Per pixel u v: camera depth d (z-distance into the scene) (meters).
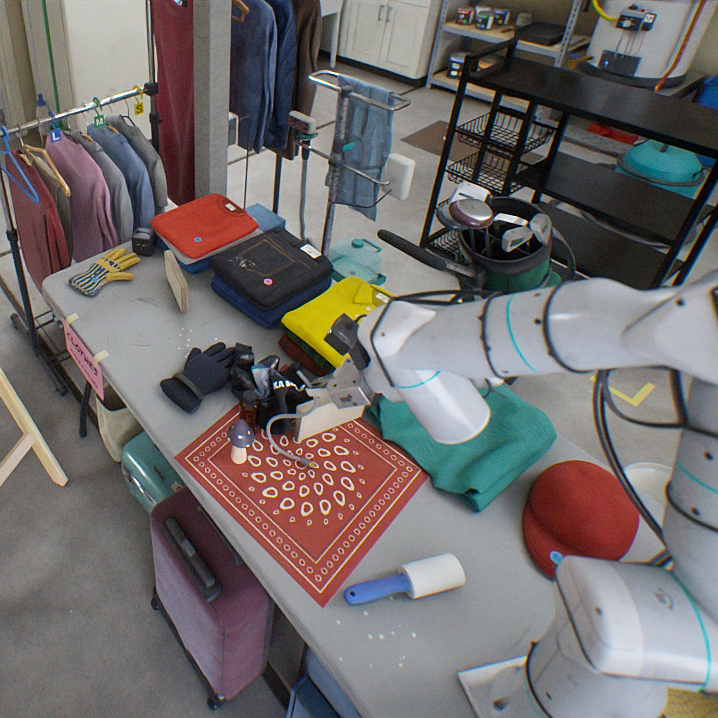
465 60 2.442
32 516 1.977
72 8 3.439
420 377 0.870
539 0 4.270
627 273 2.271
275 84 2.350
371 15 4.843
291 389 1.378
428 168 3.721
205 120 2.039
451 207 1.499
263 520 1.201
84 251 2.502
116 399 2.141
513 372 0.760
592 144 3.858
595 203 2.230
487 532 1.157
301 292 1.667
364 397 1.058
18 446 1.908
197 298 1.770
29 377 2.480
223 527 1.211
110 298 1.792
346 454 1.313
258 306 1.626
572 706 0.761
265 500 1.236
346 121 2.176
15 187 2.289
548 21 4.266
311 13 2.304
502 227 1.790
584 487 1.122
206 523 1.438
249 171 3.816
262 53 2.240
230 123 2.100
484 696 0.935
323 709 1.261
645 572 0.706
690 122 2.002
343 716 1.244
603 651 0.666
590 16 4.037
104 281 1.841
